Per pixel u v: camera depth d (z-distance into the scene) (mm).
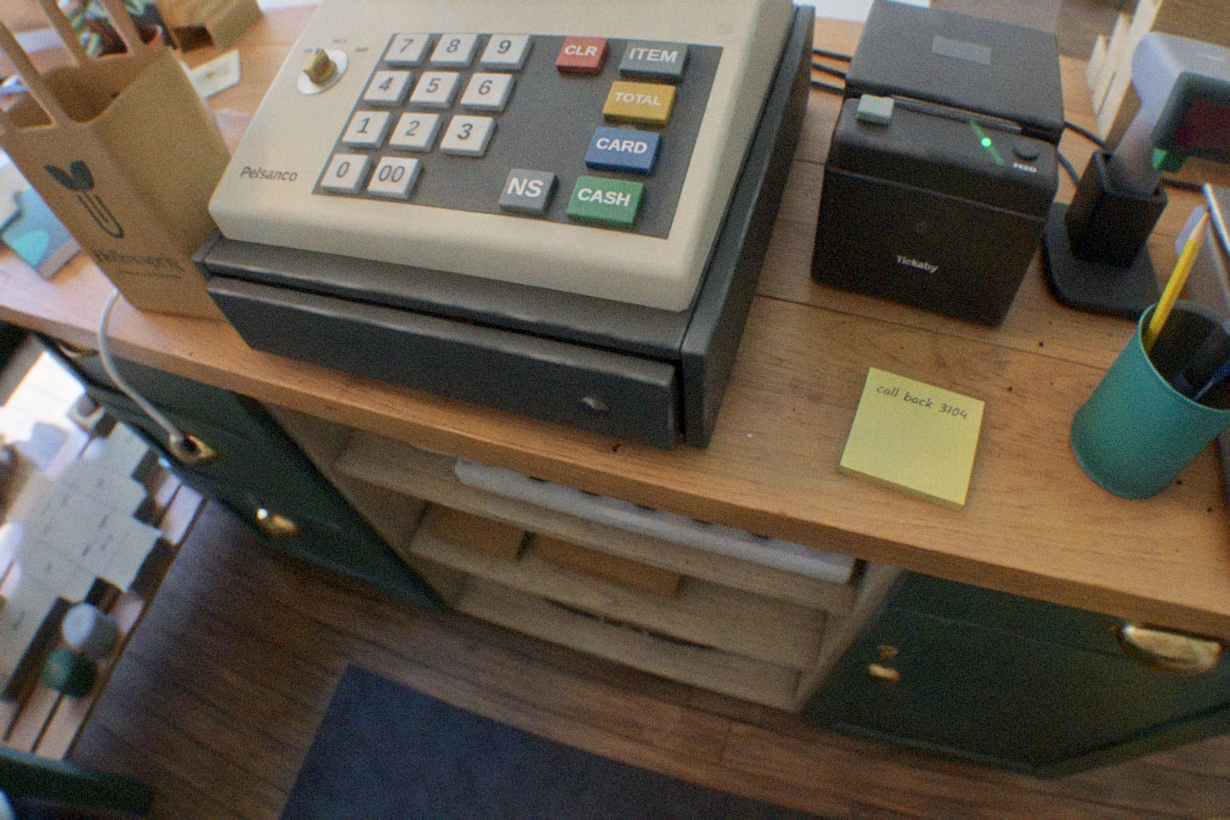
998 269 413
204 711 1273
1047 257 475
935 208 400
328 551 1182
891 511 397
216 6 841
